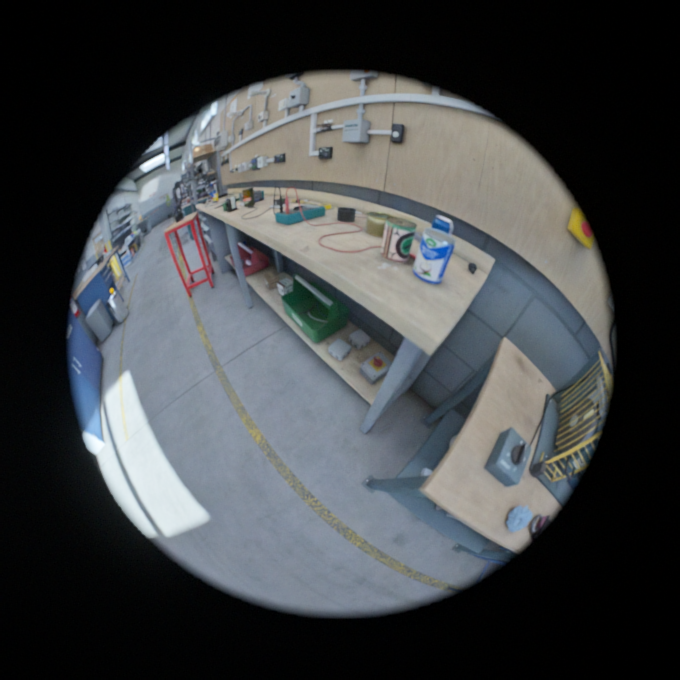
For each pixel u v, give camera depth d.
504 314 0.528
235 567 0.393
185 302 1.599
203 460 0.799
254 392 1.108
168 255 2.469
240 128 0.741
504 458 0.245
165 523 0.422
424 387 1.072
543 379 0.408
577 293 0.230
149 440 0.760
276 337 1.377
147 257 2.652
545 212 0.209
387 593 0.345
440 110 0.194
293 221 0.598
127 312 1.466
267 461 0.868
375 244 0.517
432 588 0.312
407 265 0.452
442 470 0.284
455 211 0.444
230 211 0.828
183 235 3.146
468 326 0.678
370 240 0.533
